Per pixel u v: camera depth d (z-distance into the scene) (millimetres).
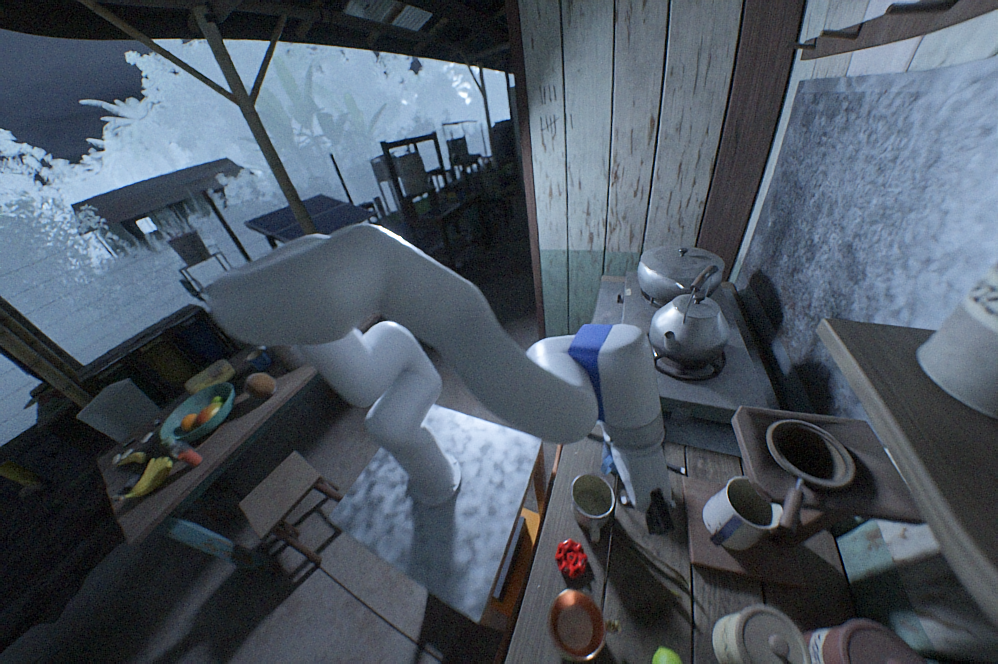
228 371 1311
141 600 1143
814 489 292
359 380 412
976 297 173
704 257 871
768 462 329
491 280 3269
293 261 214
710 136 925
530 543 1004
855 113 482
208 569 1252
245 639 1010
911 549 305
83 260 4876
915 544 301
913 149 357
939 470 153
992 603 112
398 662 922
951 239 302
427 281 271
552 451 1500
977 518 129
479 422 775
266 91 8836
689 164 1003
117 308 4399
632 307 981
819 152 608
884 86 404
